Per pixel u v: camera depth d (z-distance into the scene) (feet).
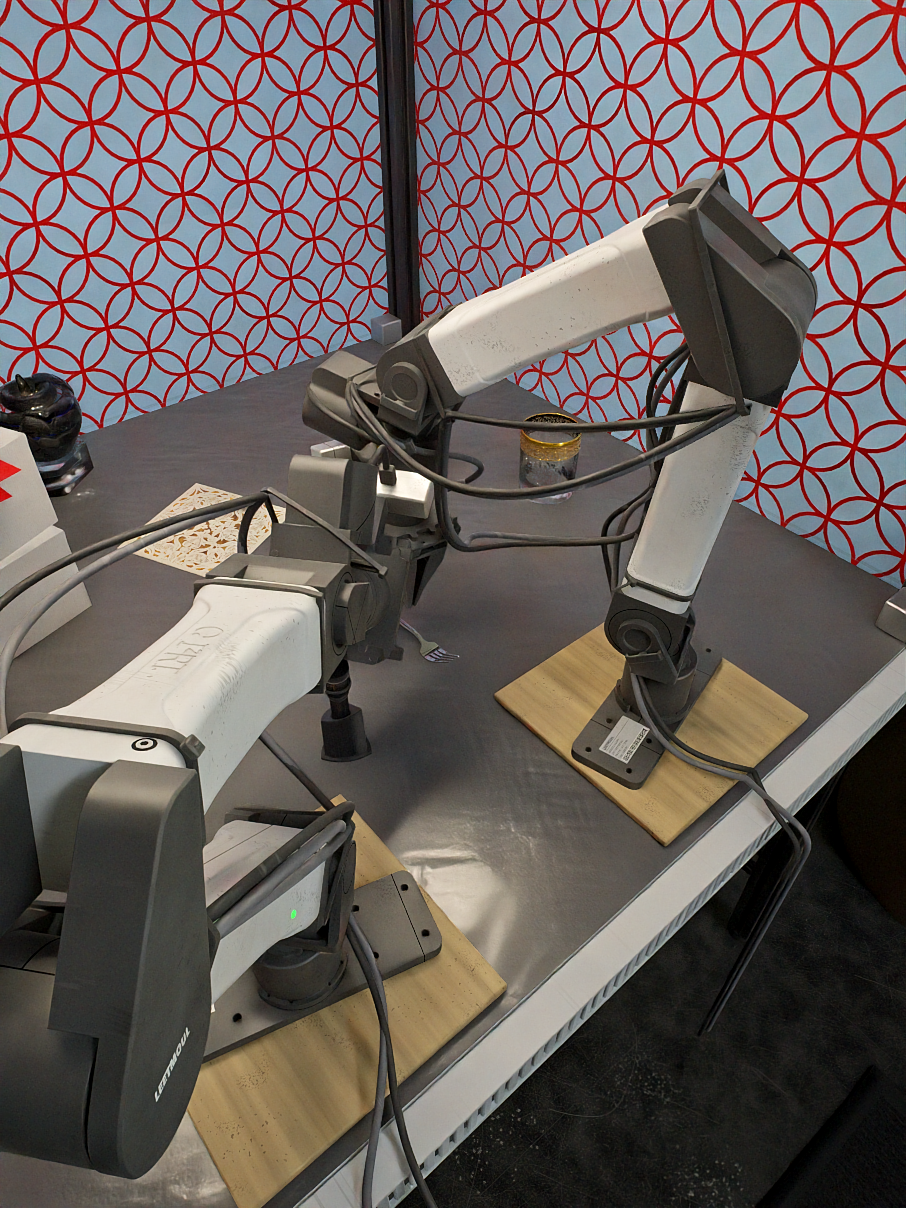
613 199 3.238
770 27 2.513
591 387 3.783
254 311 4.019
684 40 2.739
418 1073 1.779
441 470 2.221
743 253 1.579
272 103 3.552
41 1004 0.792
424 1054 1.782
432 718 2.529
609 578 2.399
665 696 2.369
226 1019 1.801
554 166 3.392
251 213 3.750
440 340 1.935
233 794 2.313
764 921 2.485
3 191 3.071
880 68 2.334
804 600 2.960
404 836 2.219
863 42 2.338
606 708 2.487
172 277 3.665
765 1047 4.128
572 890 2.106
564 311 1.794
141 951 0.758
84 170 3.212
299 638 1.326
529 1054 1.819
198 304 3.812
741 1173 3.720
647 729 2.427
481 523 3.287
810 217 2.675
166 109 3.290
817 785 2.478
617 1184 3.685
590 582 3.022
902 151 2.384
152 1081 0.804
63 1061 0.762
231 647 1.155
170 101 3.284
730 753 2.405
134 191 3.373
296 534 1.636
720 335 1.600
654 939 2.056
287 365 4.308
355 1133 1.692
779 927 4.605
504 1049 1.827
